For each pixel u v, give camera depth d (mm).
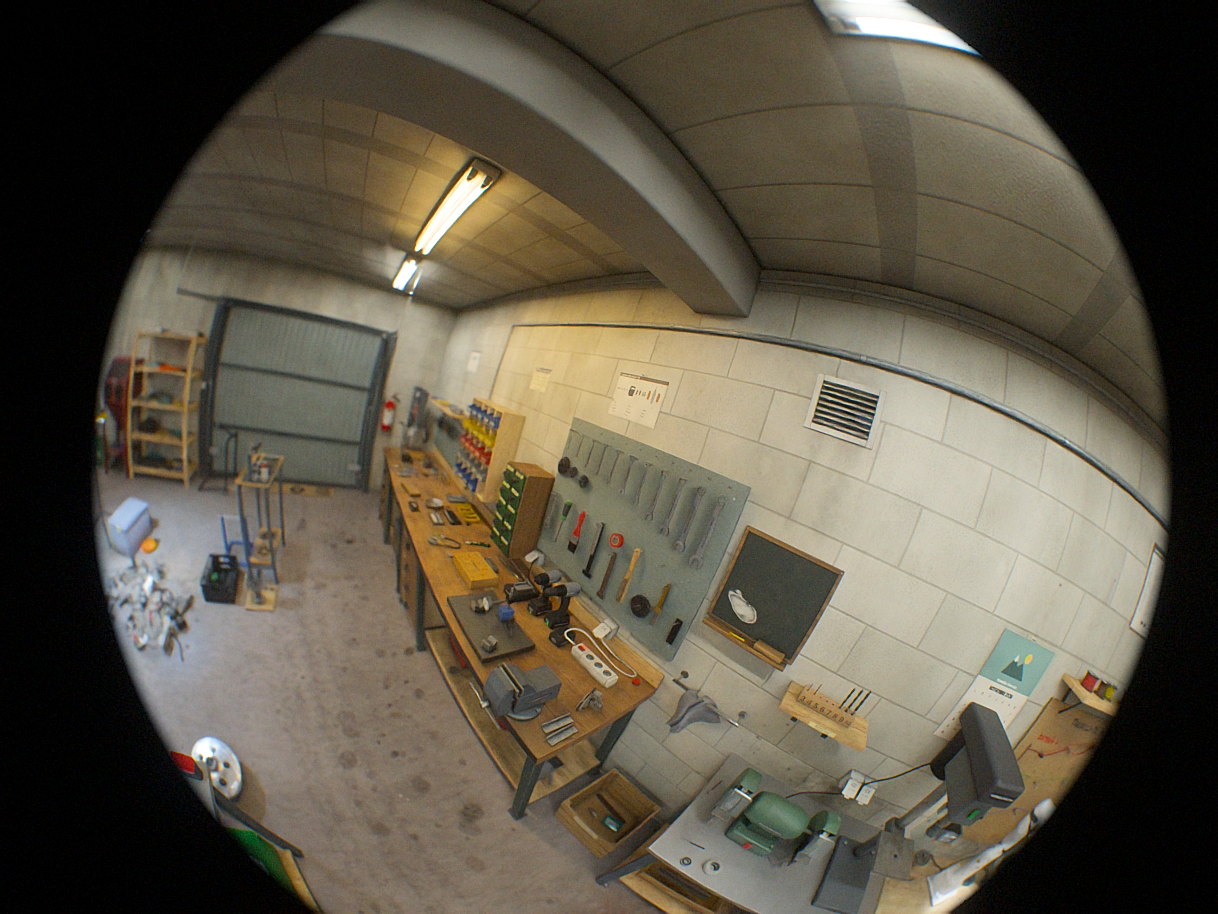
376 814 533
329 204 831
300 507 2316
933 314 653
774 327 1036
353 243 1458
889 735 590
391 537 2809
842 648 785
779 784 764
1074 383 273
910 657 630
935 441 671
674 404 1296
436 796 819
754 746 890
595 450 1524
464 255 1695
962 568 574
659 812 1072
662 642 1186
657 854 467
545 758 737
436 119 311
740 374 1117
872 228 557
